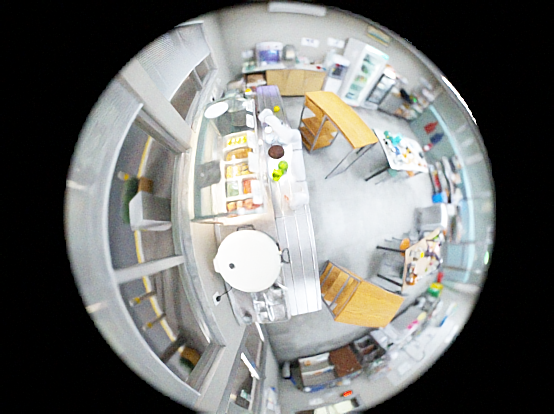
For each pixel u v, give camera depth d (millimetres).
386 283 1883
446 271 1753
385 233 1991
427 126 1688
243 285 706
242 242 732
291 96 2274
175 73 291
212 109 658
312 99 1160
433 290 1532
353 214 2016
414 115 2020
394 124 2340
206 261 796
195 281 632
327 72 1518
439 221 1251
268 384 699
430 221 1519
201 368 270
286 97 2282
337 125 1124
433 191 2150
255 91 1264
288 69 1432
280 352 1698
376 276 1903
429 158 2222
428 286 1828
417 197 2096
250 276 704
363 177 2092
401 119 2418
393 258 1940
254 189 697
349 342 1717
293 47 934
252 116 780
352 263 1931
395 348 828
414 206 2068
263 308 994
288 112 2218
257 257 718
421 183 2149
